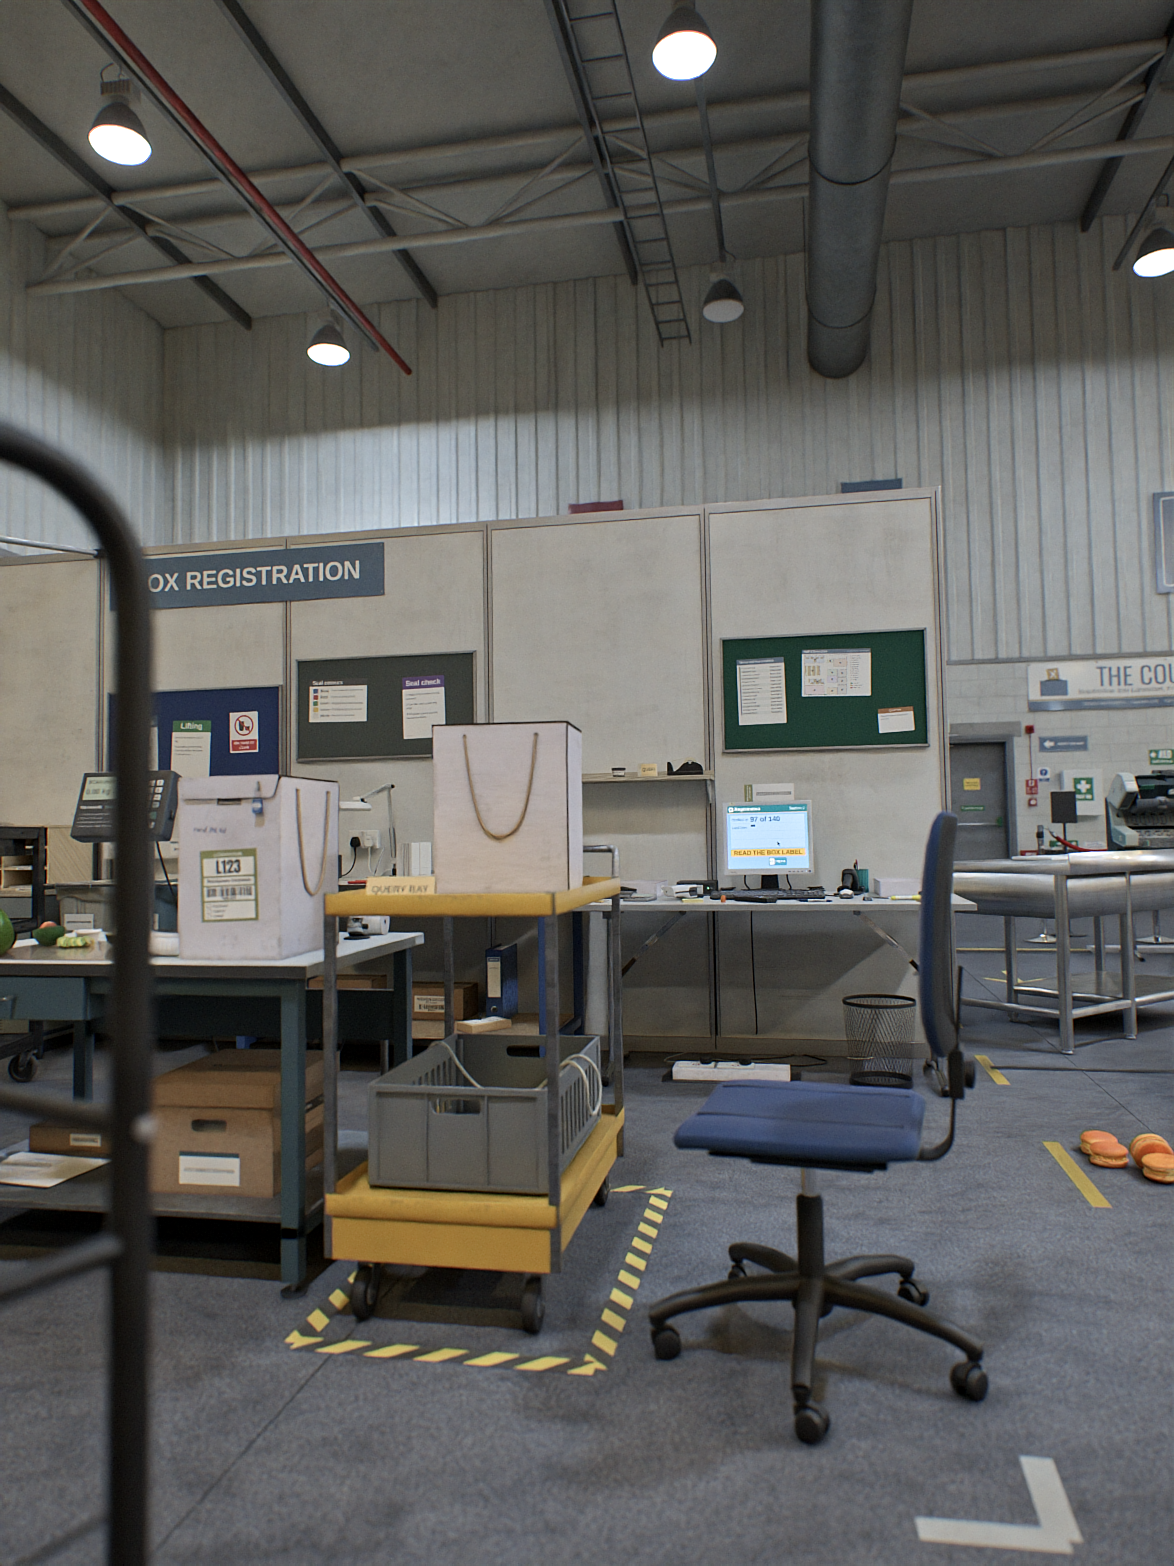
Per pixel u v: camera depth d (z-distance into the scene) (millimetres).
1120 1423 1780
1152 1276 2356
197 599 5409
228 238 14295
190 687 5402
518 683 5063
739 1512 1563
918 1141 1885
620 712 4959
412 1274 2428
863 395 14610
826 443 14667
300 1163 2339
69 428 14511
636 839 4914
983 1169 3109
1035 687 13930
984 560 14187
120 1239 738
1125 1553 1462
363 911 2205
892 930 4671
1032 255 14231
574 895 2305
